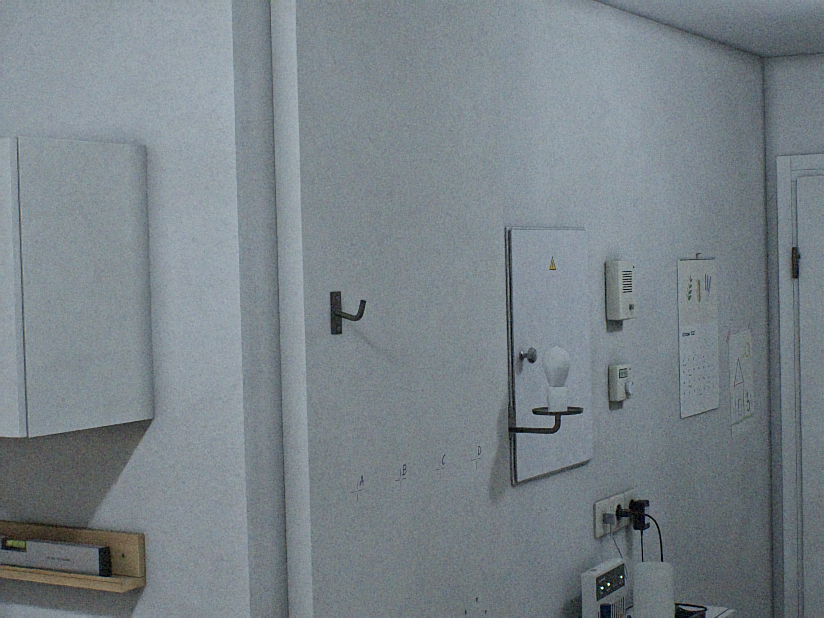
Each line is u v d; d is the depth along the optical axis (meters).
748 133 4.468
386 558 2.590
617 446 3.592
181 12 2.358
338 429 2.465
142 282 2.396
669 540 3.884
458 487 2.812
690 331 4.015
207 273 2.352
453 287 2.801
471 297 2.862
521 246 3.130
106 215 2.324
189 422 2.382
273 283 2.397
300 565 2.406
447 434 2.778
